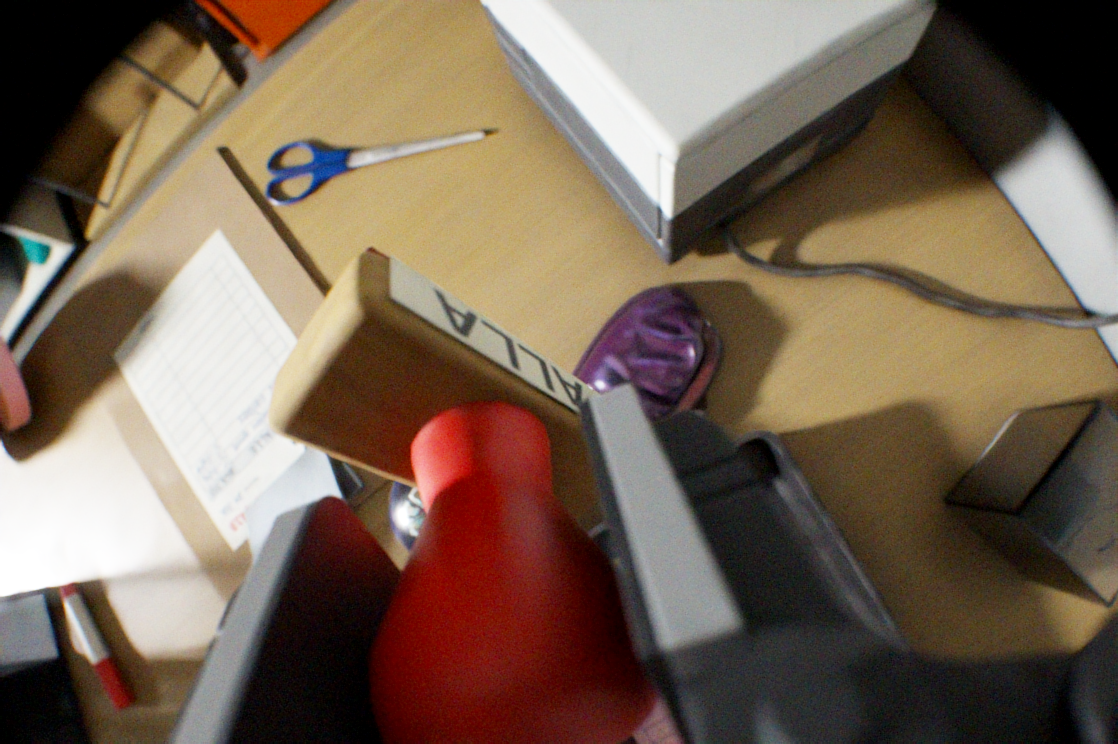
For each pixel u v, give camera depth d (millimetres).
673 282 341
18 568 460
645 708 55
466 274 365
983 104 268
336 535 65
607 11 205
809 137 264
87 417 432
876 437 323
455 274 366
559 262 353
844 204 320
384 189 373
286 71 385
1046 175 260
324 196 382
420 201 368
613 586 55
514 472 71
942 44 262
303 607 55
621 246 345
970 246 307
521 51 280
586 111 257
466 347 71
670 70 202
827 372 326
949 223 308
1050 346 300
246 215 390
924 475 318
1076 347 297
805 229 325
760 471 332
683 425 57
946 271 310
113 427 426
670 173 218
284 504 376
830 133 275
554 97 290
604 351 331
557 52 230
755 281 332
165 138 1288
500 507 63
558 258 353
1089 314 295
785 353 330
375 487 378
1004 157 283
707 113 200
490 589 51
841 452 327
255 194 393
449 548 58
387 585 73
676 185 228
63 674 443
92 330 423
